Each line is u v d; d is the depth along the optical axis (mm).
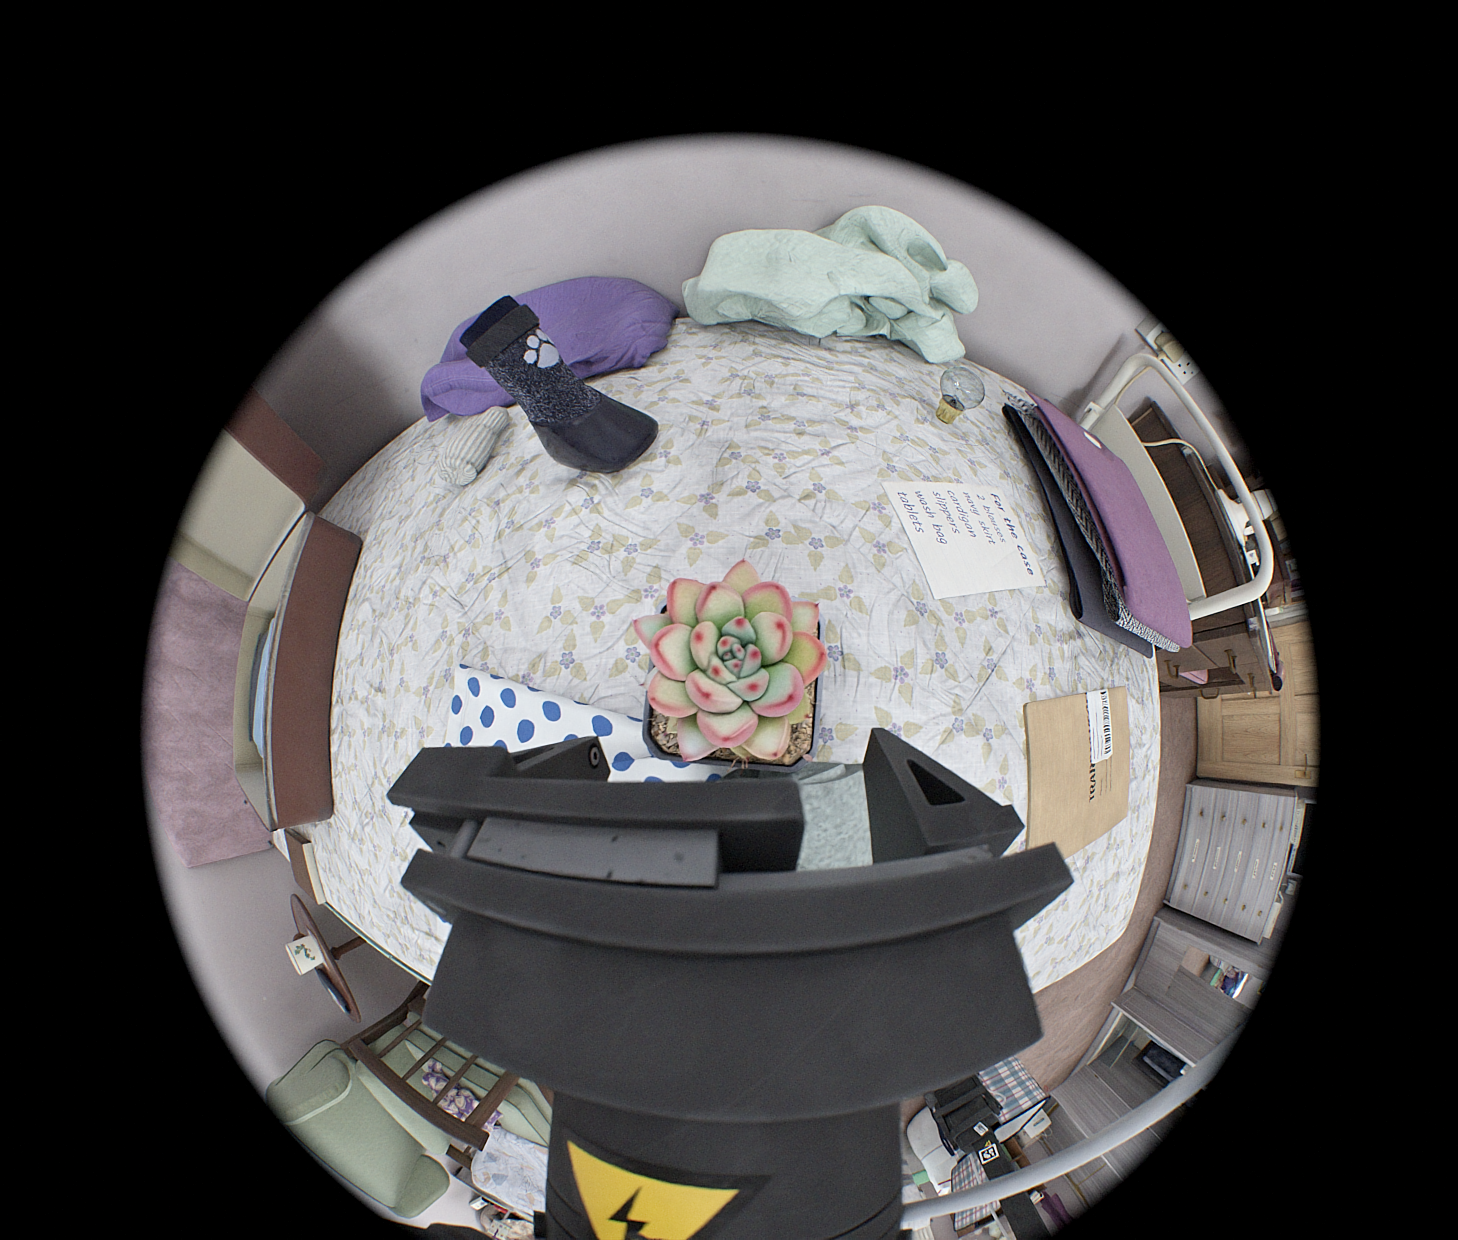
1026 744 192
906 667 198
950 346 158
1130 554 108
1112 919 184
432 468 216
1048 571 192
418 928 214
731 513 202
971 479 195
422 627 214
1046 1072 684
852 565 199
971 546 193
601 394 153
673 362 205
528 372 104
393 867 216
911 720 198
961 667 196
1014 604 194
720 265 108
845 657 200
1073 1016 691
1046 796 188
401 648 216
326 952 243
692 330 205
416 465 219
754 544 201
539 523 209
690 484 203
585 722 199
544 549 208
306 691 174
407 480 219
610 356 185
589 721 198
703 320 187
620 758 202
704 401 205
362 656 219
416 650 215
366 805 217
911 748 89
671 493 204
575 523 207
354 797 218
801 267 97
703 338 204
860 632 199
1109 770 183
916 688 198
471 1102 314
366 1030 285
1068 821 186
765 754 118
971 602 196
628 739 197
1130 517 108
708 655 114
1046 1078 681
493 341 68
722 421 203
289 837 209
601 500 206
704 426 203
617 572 207
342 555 188
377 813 217
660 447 204
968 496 193
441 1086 302
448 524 213
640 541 206
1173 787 670
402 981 634
